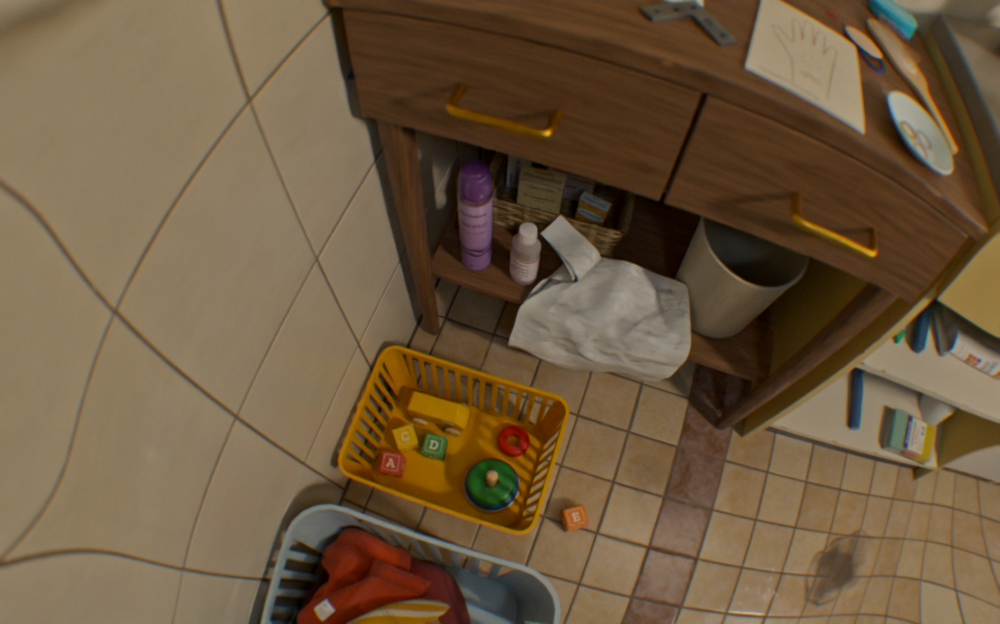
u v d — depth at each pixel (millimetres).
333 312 725
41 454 234
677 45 401
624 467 1040
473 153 1148
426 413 1007
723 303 820
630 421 1083
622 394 1107
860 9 504
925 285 466
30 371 220
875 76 425
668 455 1052
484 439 1051
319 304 675
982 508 949
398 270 932
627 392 1109
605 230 919
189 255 398
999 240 360
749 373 904
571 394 1103
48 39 180
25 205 195
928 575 877
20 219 194
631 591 928
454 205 1140
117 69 235
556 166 547
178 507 444
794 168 434
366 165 679
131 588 339
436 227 1067
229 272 464
